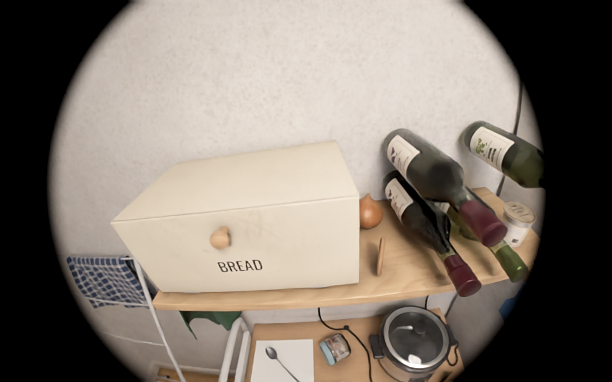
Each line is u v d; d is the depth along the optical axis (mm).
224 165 436
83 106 451
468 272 264
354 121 465
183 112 463
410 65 404
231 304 366
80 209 619
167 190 376
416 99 436
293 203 281
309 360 750
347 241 310
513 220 335
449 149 489
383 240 356
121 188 571
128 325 1034
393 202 442
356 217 288
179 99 449
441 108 442
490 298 566
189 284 377
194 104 454
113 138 495
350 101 445
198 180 391
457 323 752
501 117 442
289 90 437
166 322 962
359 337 797
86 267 708
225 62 412
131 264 713
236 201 306
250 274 354
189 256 337
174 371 1344
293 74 422
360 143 490
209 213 292
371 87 429
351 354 747
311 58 406
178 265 350
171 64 412
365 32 378
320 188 302
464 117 449
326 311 843
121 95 442
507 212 350
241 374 677
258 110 459
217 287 377
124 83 429
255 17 371
